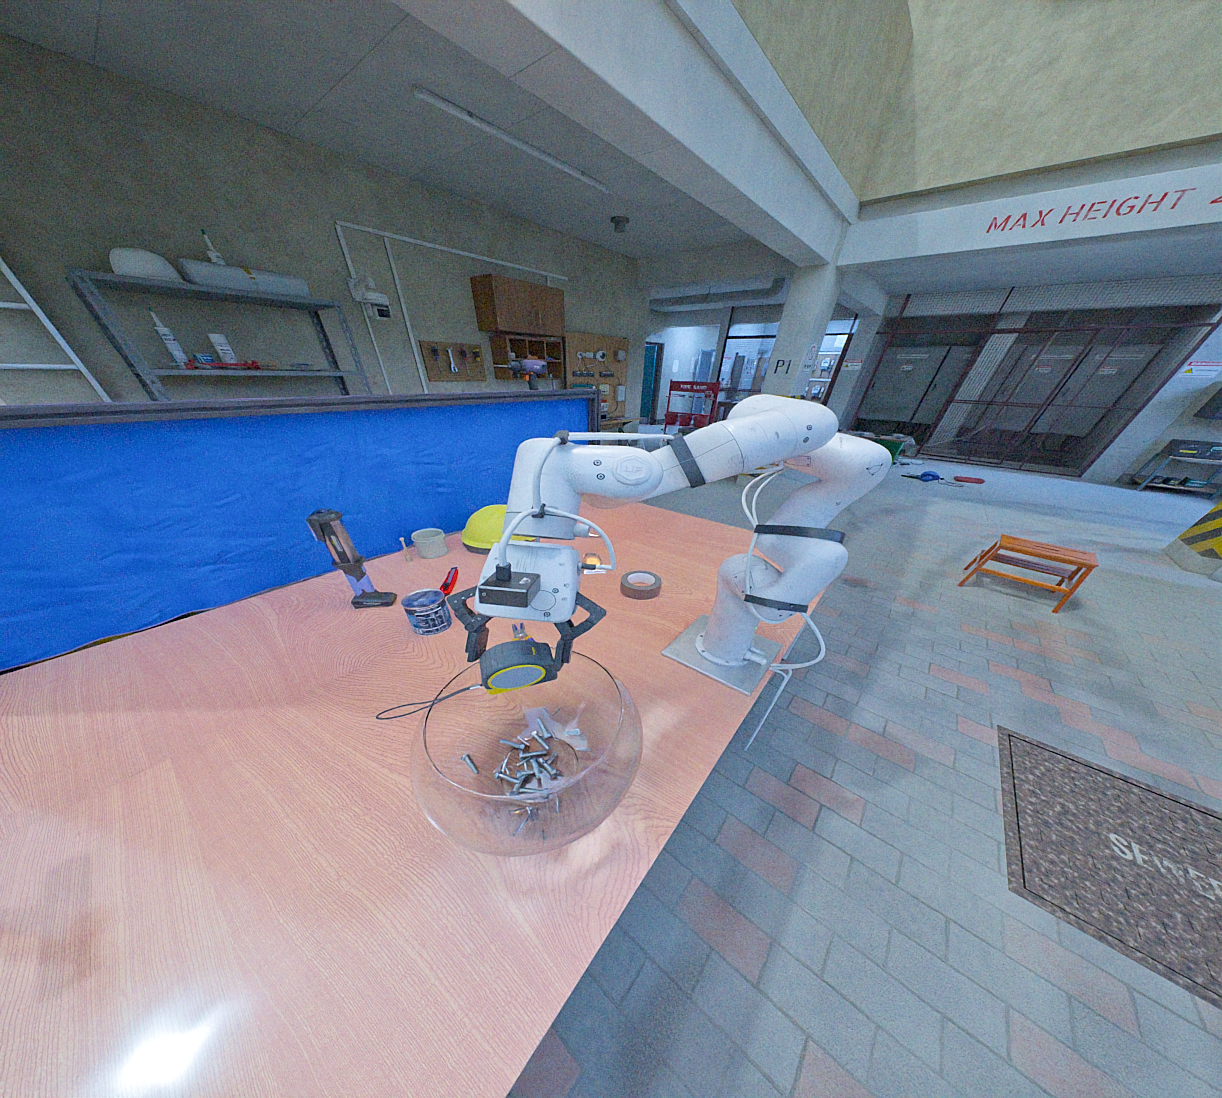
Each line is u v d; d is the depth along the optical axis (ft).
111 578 2.619
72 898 1.427
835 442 1.717
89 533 2.472
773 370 11.439
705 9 4.027
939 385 20.410
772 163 6.123
